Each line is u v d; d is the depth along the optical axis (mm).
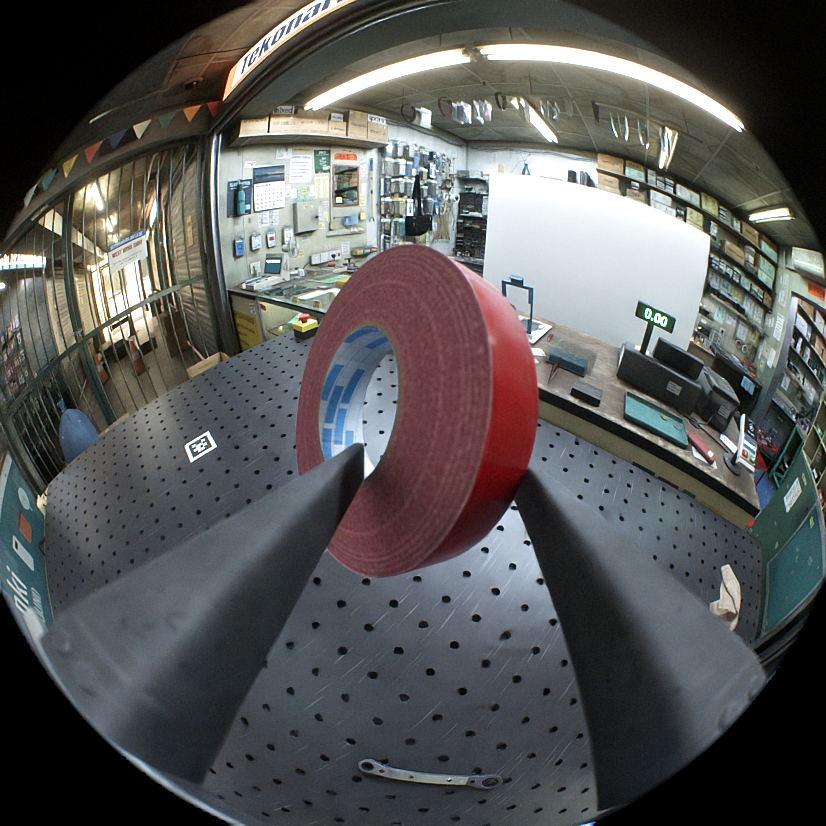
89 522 332
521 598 351
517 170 2614
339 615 332
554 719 185
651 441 529
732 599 195
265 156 1326
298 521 53
